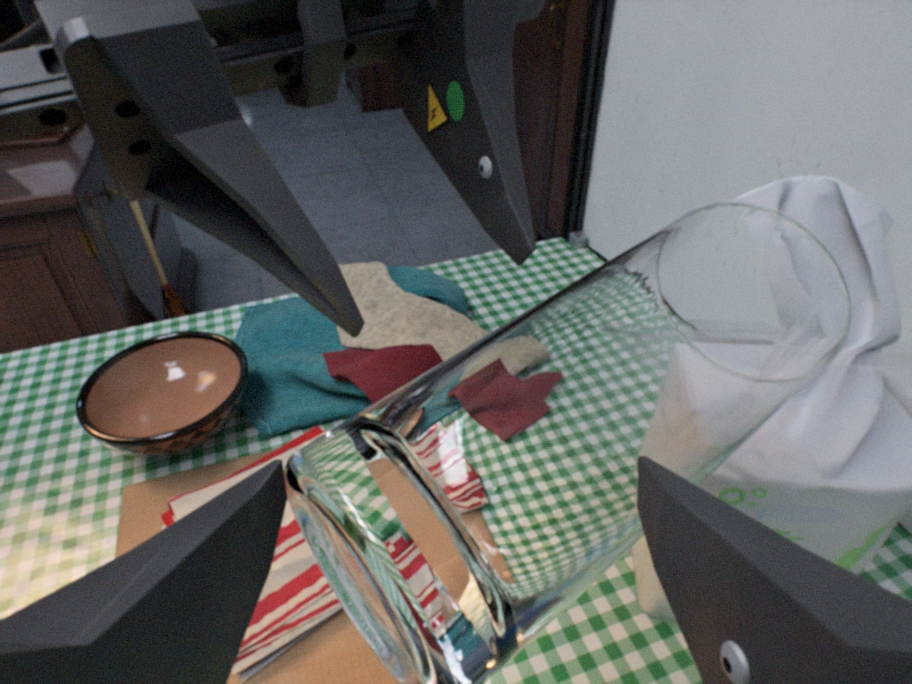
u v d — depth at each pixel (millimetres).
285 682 380
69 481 518
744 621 84
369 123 3544
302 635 401
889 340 305
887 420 343
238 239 160
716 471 312
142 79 125
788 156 490
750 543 87
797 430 319
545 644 398
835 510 316
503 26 166
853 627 68
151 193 169
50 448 549
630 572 436
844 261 301
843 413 319
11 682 58
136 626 76
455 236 2418
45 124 143
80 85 128
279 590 416
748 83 505
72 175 987
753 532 90
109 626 71
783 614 76
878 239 288
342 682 379
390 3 177
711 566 92
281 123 3592
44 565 455
